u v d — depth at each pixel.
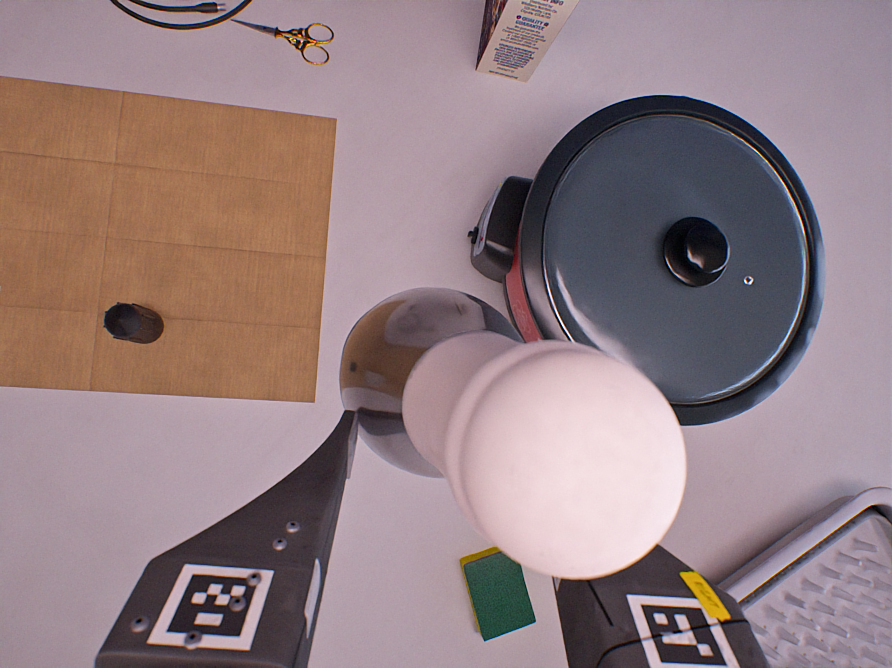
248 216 0.603
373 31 0.646
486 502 0.079
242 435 0.590
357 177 0.630
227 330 0.591
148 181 0.587
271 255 0.604
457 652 0.612
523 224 0.508
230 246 0.597
